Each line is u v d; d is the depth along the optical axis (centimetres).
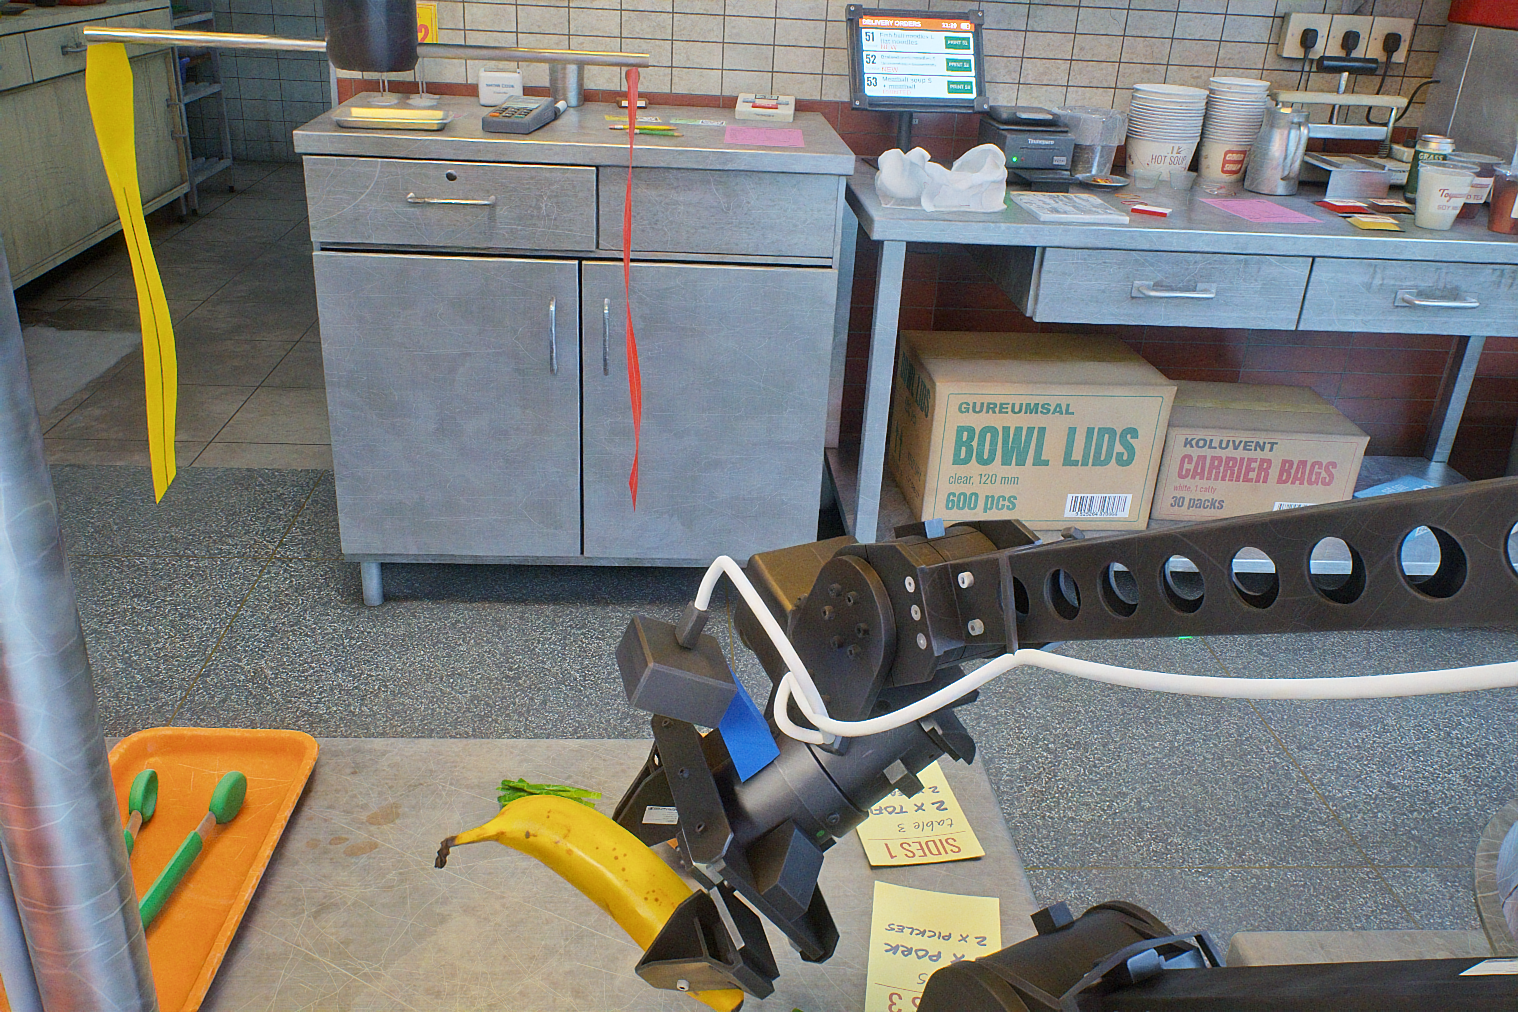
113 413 315.9
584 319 211.6
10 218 364.4
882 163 206.3
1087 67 249.8
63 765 17.8
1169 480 243.3
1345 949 65.0
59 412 314.6
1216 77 245.4
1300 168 228.7
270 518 267.0
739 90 247.2
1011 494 235.7
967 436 229.7
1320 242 204.1
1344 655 238.2
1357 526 31.4
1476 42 236.6
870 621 48.9
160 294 41.8
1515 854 57.7
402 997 66.4
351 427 217.1
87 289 412.2
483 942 70.3
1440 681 28.9
